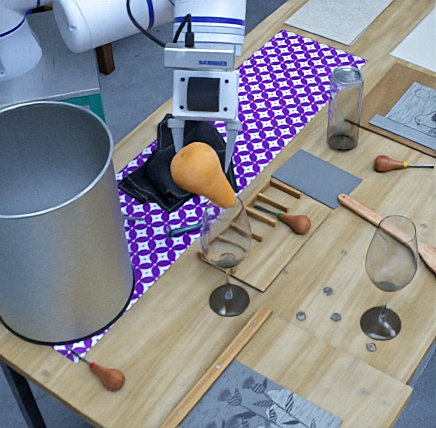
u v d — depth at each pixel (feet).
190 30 3.296
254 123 5.553
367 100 5.667
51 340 4.297
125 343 4.322
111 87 10.578
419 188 5.055
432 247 4.645
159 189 5.048
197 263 4.700
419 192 5.030
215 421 3.910
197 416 3.934
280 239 4.777
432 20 6.416
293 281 4.575
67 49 6.489
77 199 3.675
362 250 4.714
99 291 4.179
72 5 3.631
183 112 3.629
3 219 3.631
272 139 5.428
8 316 4.278
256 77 5.924
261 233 4.817
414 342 4.240
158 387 4.119
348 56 6.074
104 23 3.704
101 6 3.673
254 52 6.165
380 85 5.786
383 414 3.901
